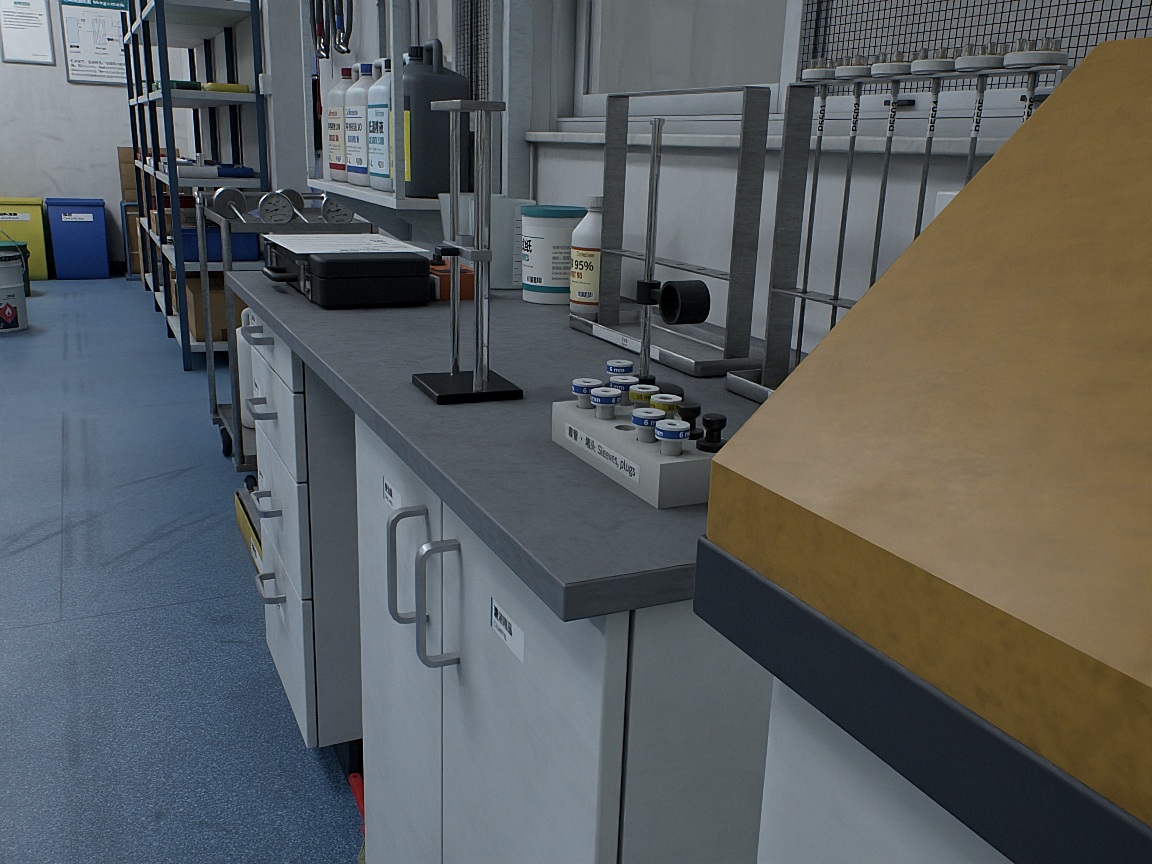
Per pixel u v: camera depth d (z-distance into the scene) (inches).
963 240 5.27
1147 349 4.07
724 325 59.18
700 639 26.65
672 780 27.51
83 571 104.38
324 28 141.38
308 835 66.34
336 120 104.65
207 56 243.90
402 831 46.50
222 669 86.28
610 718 26.13
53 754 74.12
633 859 27.65
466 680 35.95
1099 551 3.61
